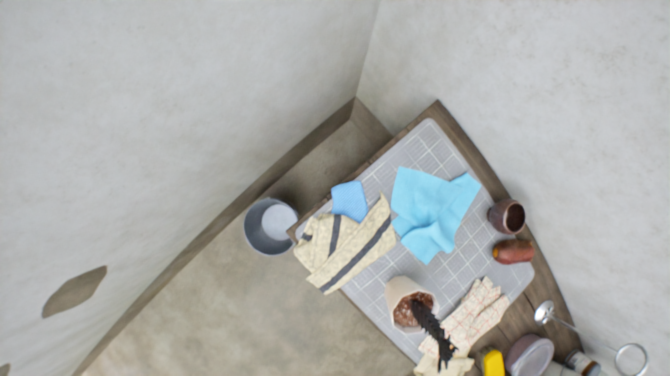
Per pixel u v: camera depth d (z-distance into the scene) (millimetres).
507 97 346
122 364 1249
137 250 555
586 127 231
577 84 208
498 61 310
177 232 724
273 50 358
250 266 1300
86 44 124
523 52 256
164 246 722
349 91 871
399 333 506
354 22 446
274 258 1303
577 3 139
